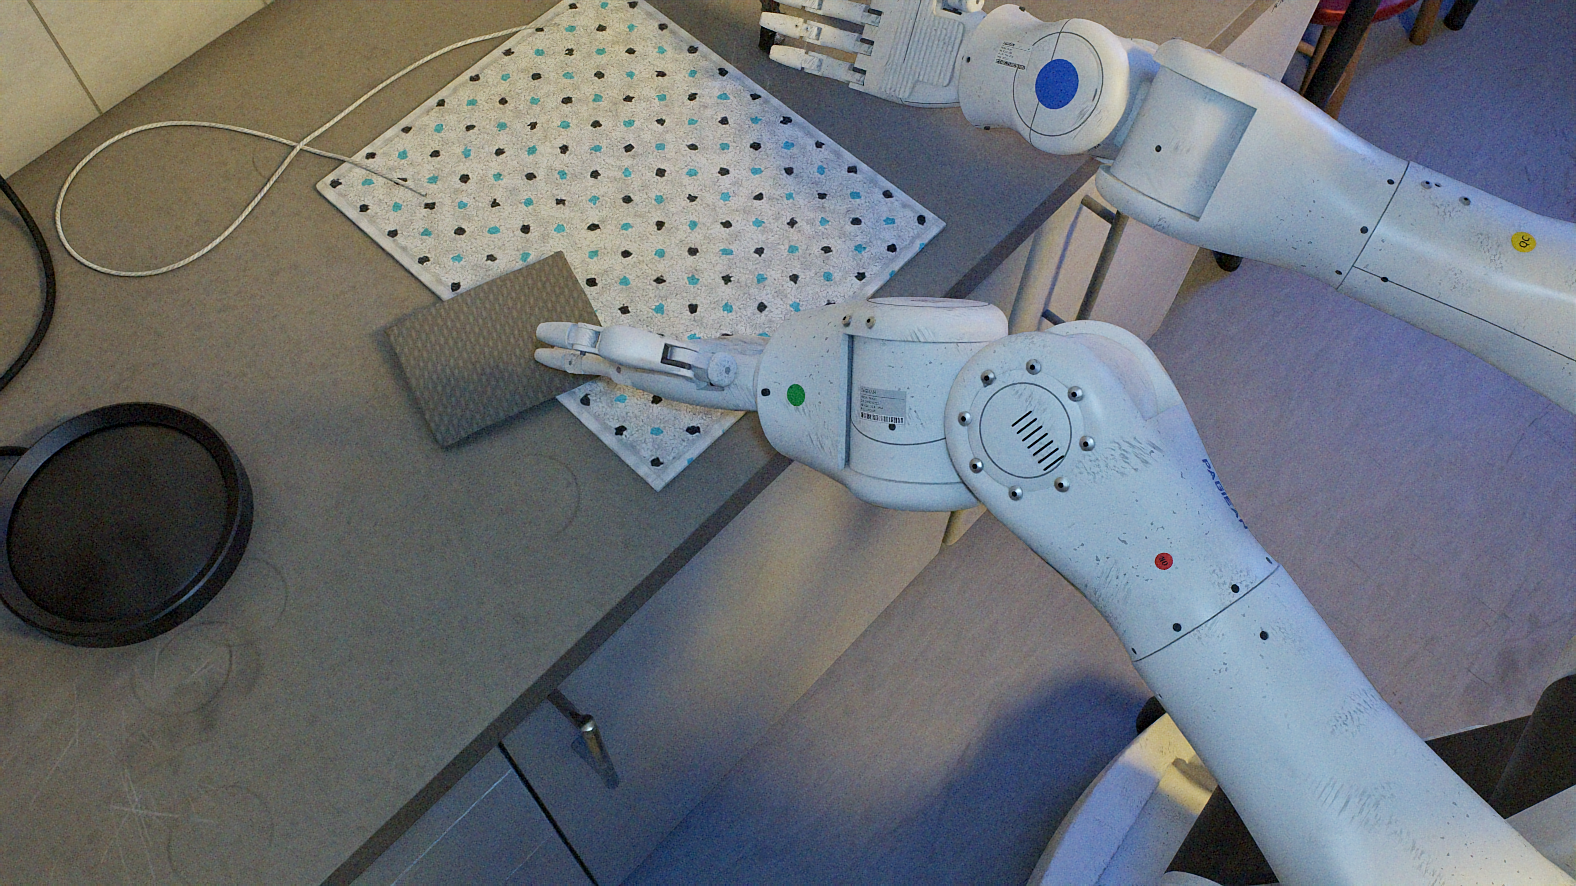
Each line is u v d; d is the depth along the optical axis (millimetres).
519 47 1007
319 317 899
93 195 944
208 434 834
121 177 952
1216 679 564
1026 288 1224
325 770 759
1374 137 2140
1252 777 563
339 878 746
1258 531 1818
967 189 955
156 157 960
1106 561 578
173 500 818
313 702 777
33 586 791
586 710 987
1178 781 1360
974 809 1641
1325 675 558
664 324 895
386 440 857
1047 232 1146
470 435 859
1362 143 724
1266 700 556
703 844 1618
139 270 915
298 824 745
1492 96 2184
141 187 948
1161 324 1970
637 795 1284
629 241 926
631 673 1013
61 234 925
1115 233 1141
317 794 753
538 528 830
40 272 914
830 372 653
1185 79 734
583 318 885
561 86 990
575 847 1229
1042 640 1743
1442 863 532
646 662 1025
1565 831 620
